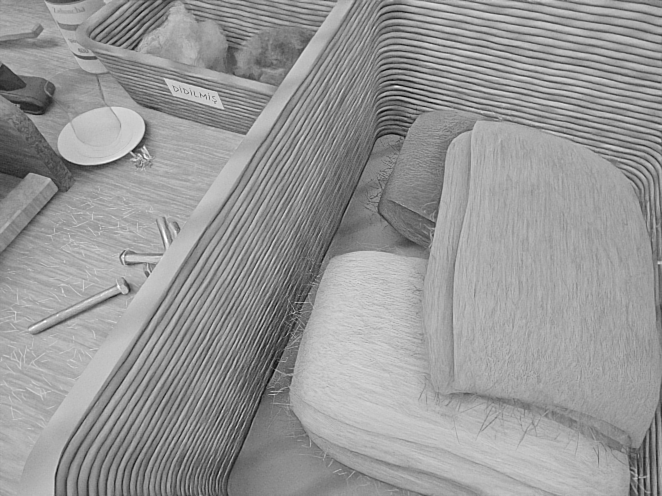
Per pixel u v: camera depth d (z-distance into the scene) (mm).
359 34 377
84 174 513
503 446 251
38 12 712
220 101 496
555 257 260
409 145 388
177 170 517
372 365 270
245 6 592
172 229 420
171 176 512
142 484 217
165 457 237
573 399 236
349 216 471
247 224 263
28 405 368
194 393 251
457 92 469
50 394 373
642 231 291
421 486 307
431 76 466
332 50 326
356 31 367
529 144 308
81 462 175
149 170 517
